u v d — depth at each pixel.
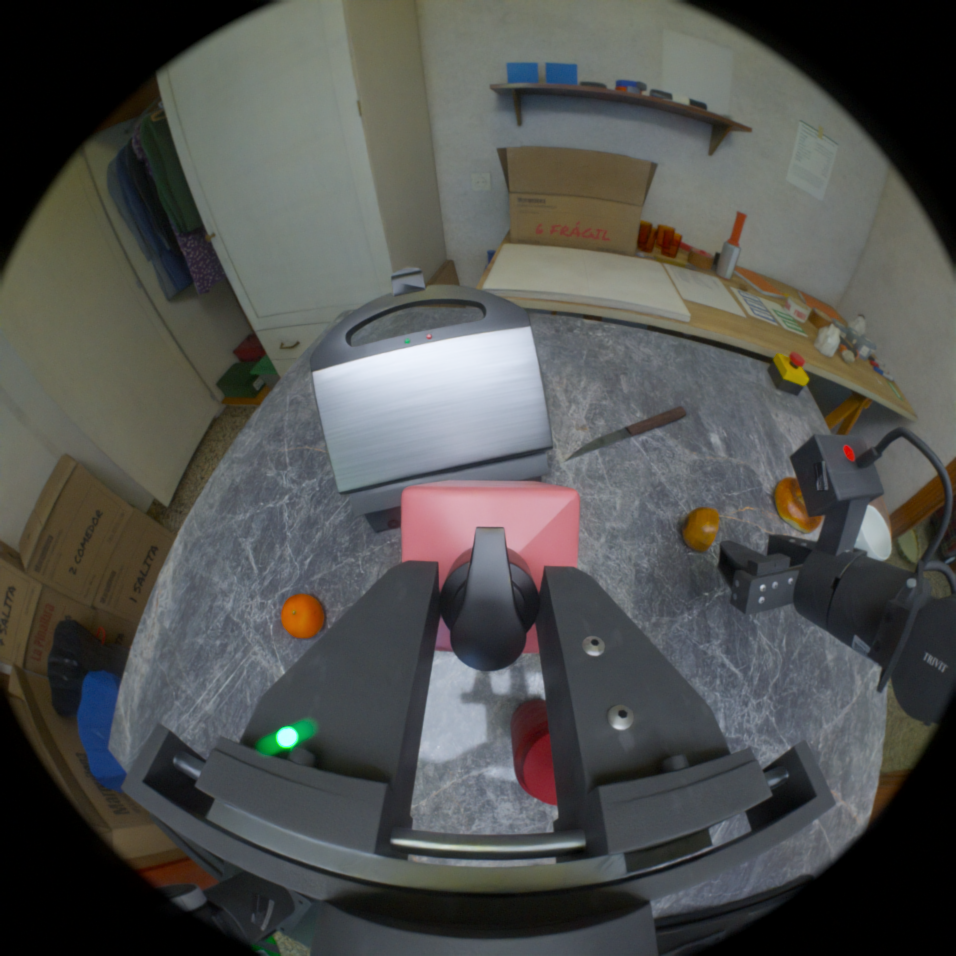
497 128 0.783
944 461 0.350
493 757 0.257
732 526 0.371
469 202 1.071
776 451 0.434
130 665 0.285
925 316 0.341
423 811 0.224
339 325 0.296
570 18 0.329
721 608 0.315
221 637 0.327
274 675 0.305
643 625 0.319
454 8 0.335
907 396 0.516
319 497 0.441
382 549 0.393
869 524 0.295
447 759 0.257
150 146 0.391
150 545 1.041
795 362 0.468
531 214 0.816
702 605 0.321
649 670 0.066
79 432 0.809
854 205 0.442
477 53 0.513
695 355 0.580
